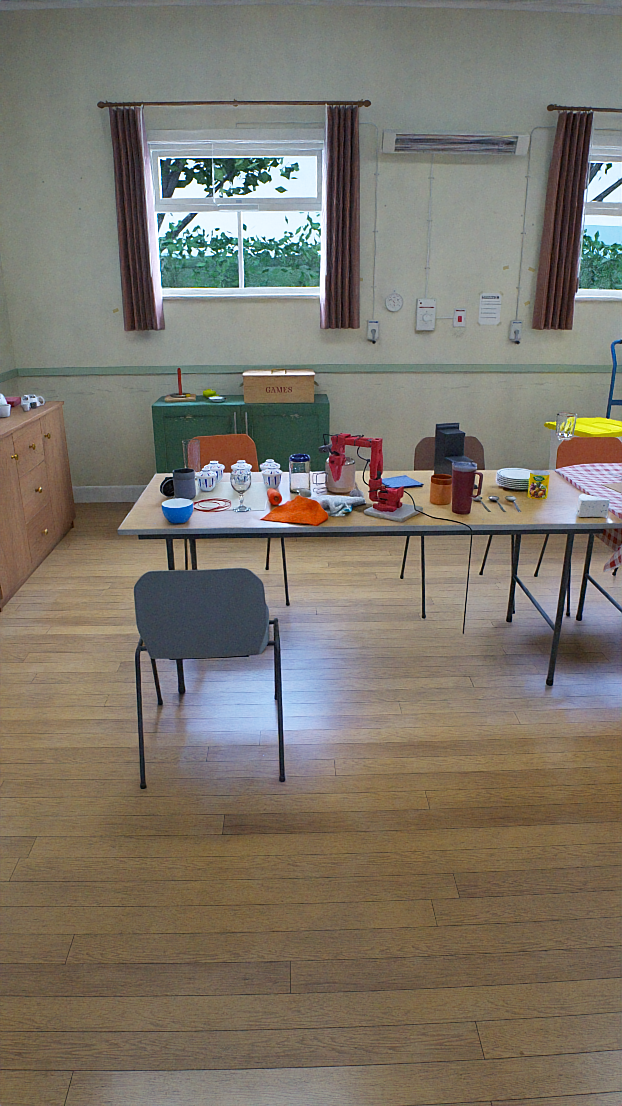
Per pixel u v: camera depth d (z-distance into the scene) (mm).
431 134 4227
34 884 1839
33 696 2703
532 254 4604
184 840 1998
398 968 1609
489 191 4456
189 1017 1495
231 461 3638
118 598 3554
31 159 4301
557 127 4227
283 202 4489
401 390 4910
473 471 2464
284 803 2146
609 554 4108
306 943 1676
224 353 4781
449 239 4557
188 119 4253
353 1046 1434
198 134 4272
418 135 4231
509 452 5097
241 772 2284
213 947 1664
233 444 3630
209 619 2021
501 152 4285
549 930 1700
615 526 2438
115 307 4648
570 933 1690
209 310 4676
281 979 1584
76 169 4333
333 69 4176
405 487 2849
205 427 4531
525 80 4223
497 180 4433
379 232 4530
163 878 1866
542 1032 1454
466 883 1846
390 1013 1504
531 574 3830
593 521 2450
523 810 2106
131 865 1908
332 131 4213
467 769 2292
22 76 4129
